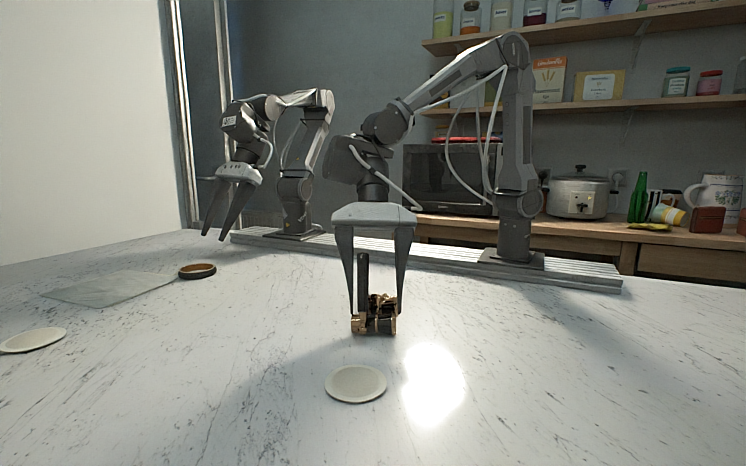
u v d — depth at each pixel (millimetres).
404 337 519
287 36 2228
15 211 853
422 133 1984
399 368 444
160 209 1178
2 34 805
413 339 514
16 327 544
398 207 590
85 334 524
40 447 322
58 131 914
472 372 436
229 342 503
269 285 723
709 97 1288
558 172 1739
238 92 2467
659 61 1507
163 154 1170
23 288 701
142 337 516
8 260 850
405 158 1592
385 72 2009
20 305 623
